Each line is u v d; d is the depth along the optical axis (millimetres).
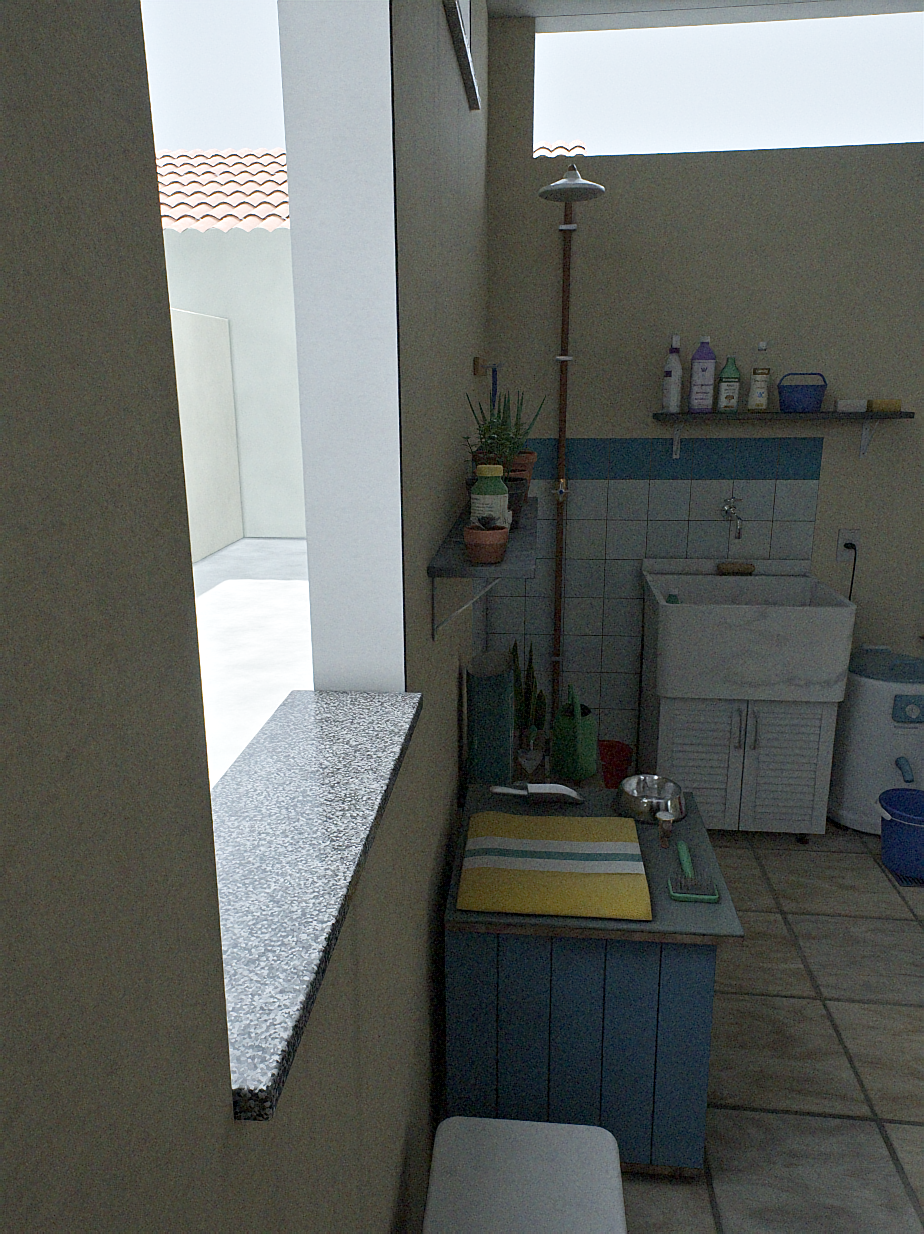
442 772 1928
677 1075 1726
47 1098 378
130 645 441
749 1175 1822
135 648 447
